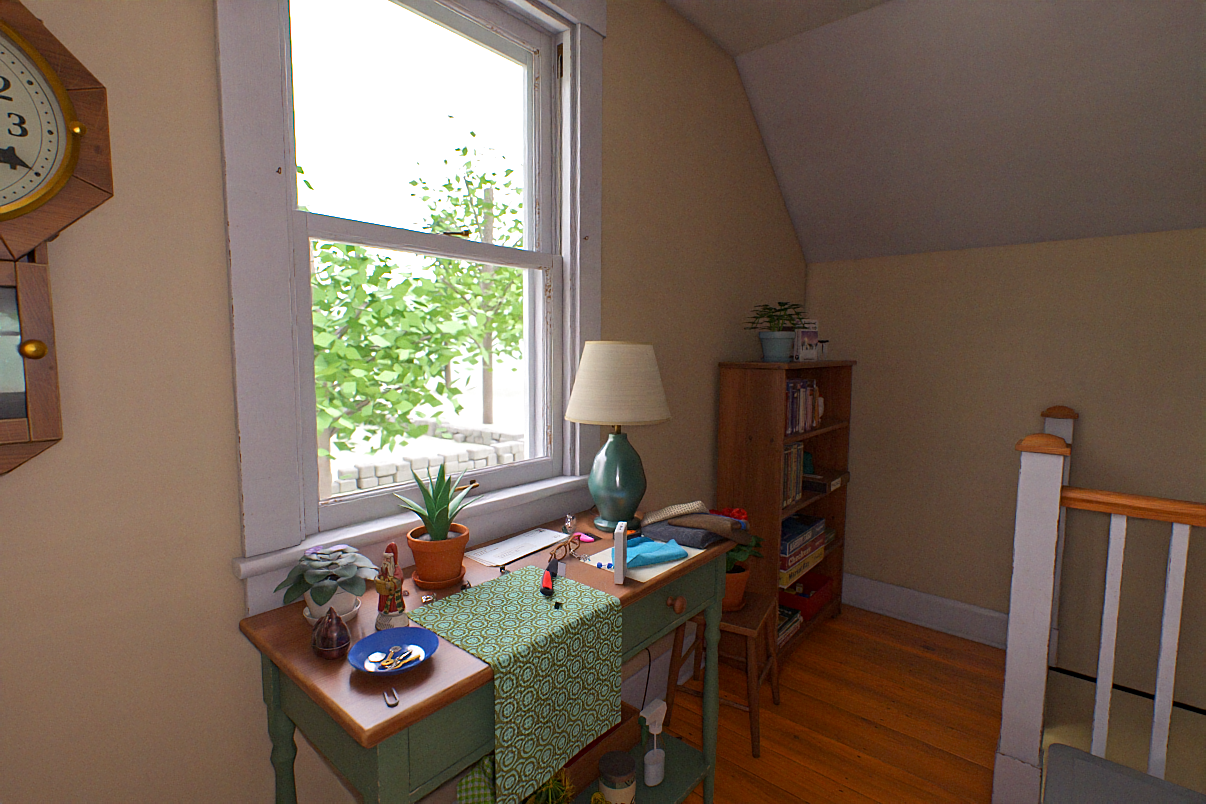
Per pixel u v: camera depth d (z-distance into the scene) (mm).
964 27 1823
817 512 2782
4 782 808
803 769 1734
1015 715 1559
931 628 2608
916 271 2580
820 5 1875
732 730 1910
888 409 2694
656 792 1397
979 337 2441
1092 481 2230
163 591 935
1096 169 1989
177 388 932
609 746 1464
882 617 2716
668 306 1986
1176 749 2124
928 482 2604
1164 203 1984
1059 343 2268
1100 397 2199
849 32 1975
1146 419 2119
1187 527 1340
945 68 1938
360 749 806
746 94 2310
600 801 1224
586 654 1012
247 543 1009
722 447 2250
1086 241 2196
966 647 2449
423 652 881
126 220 870
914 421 2625
